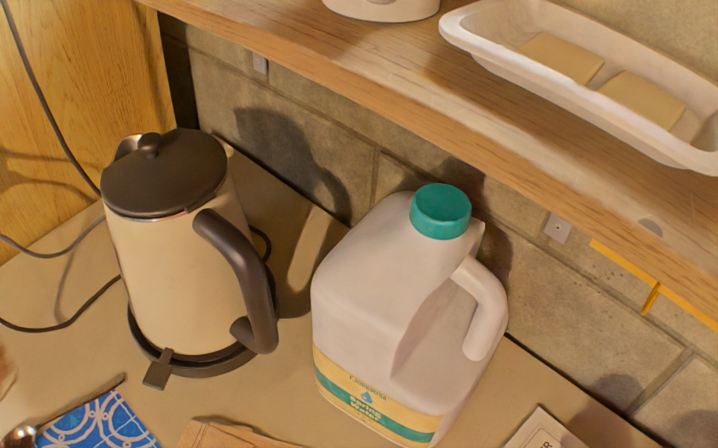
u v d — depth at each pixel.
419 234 0.361
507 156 0.208
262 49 0.283
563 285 0.489
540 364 0.552
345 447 0.481
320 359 0.454
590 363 0.517
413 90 0.232
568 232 0.444
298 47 0.261
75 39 0.537
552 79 0.207
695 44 0.275
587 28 0.271
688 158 0.178
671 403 0.455
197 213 0.403
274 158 0.747
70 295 0.581
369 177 0.620
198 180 0.405
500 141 0.208
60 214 0.660
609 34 0.264
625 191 0.192
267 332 0.439
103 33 0.565
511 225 0.507
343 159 0.634
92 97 0.607
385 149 0.579
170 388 0.510
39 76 0.524
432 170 0.535
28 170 0.580
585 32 0.272
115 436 0.464
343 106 0.576
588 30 0.271
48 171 0.608
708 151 0.194
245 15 0.288
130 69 0.631
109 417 0.477
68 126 0.599
